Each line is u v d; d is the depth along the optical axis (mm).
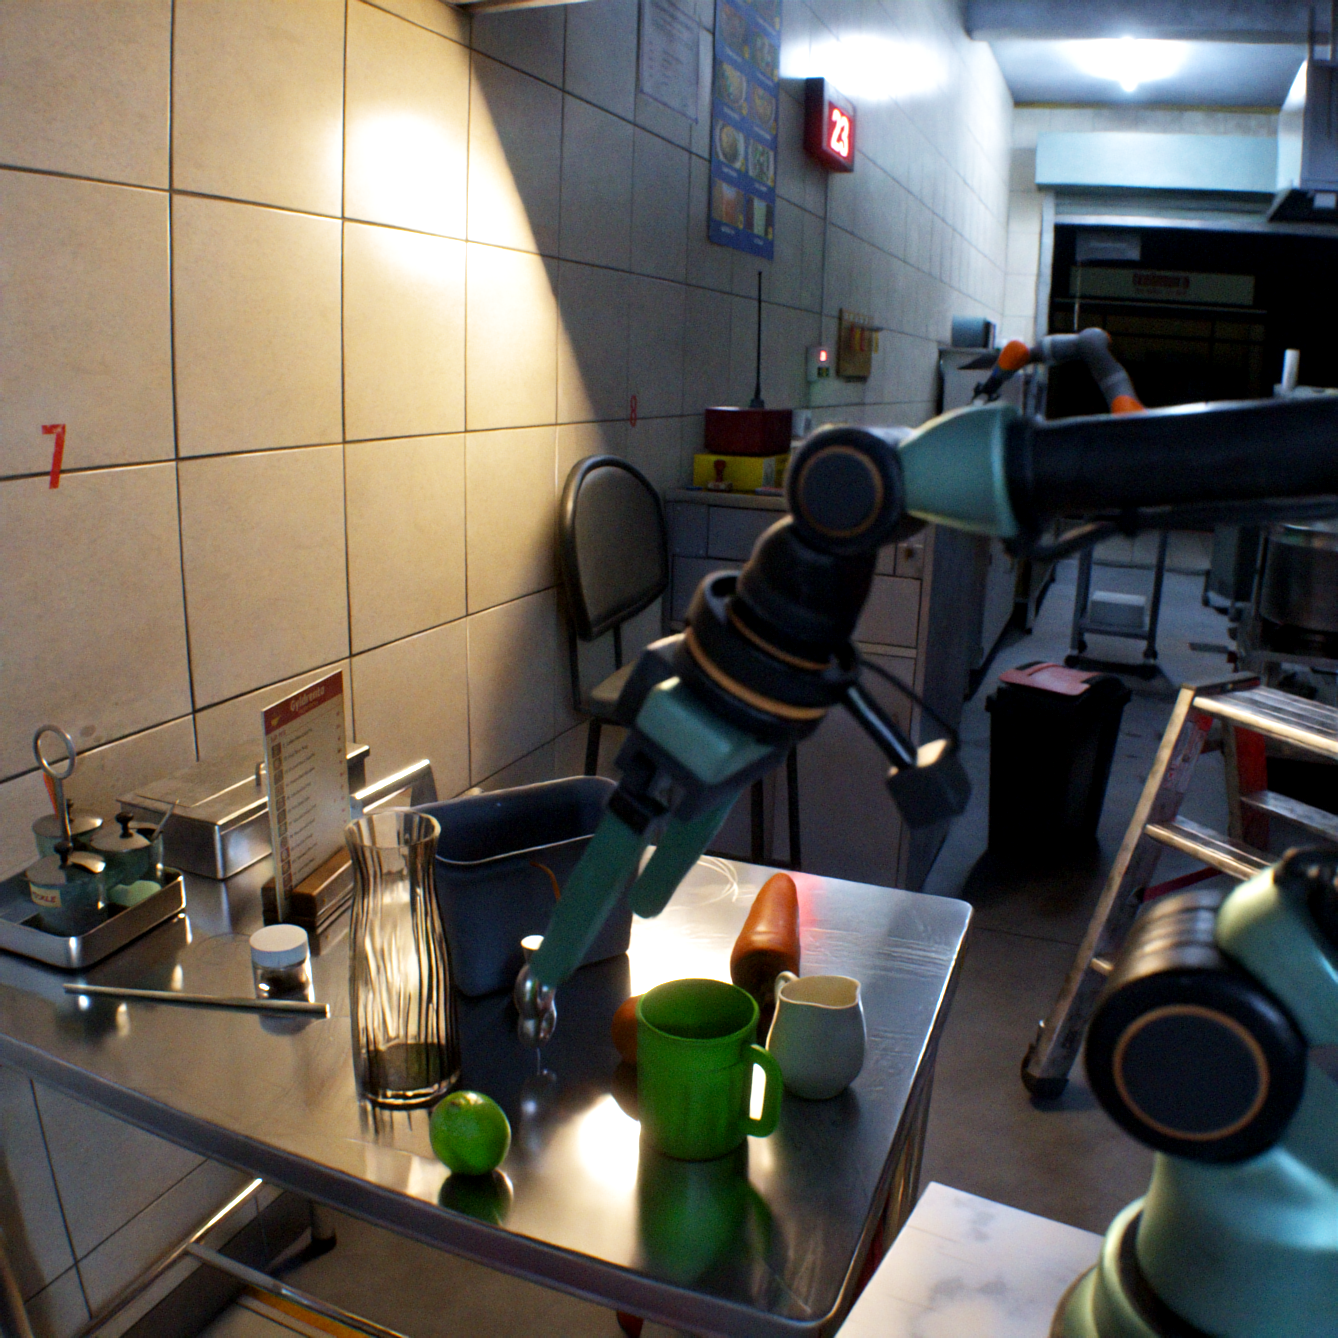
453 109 1629
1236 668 3859
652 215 2334
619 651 2334
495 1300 1483
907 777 410
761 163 2911
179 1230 1332
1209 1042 337
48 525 1078
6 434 1016
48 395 1056
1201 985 339
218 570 1317
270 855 1183
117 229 1103
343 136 1415
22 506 1045
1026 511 363
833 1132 774
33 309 1023
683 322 2558
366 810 1197
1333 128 3370
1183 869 2977
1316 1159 336
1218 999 337
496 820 1010
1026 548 369
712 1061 719
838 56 3475
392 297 1564
